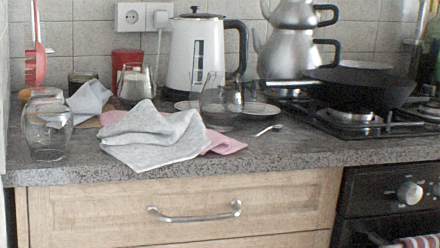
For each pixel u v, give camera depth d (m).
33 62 0.798
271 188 0.778
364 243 0.802
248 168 0.717
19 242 0.743
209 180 0.750
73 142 0.798
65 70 1.236
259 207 0.784
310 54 1.053
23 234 0.740
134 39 1.232
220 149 0.721
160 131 0.746
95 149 0.759
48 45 1.210
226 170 0.714
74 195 0.729
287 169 0.727
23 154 0.739
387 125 0.814
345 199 0.778
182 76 1.071
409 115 0.869
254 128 0.868
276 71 1.085
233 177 0.754
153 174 0.701
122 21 1.169
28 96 1.049
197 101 1.025
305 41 1.059
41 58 0.748
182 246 0.783
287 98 1.046
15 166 0.686
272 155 0.717
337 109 0.898
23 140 0.813
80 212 0.741
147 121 0.772
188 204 0.761
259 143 0.777
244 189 0.771
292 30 1.067
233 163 0.711
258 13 1.249
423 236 0.758
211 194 0.767
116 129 0.785
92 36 1.216
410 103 1.042
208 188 0.754
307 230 0.811
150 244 0.781
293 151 0.734
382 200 0.777
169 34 1.239
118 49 1.201
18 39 1.196
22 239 0.742
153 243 0.774
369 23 1.296
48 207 0.730
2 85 0.688
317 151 0.732
